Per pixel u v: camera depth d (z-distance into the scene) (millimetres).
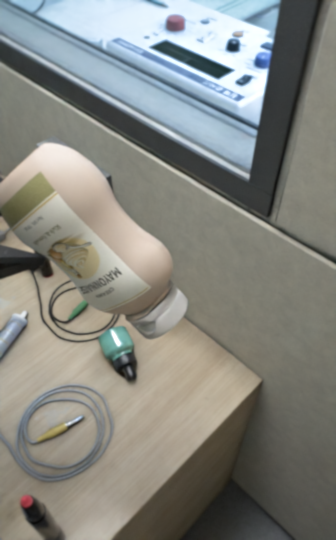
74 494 647
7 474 664
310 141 445
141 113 635
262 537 1094
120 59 725
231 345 777
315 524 943
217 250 652
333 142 428
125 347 745
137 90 673
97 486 653
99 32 1159
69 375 762
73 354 786
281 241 549
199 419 714
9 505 638
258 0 1893
